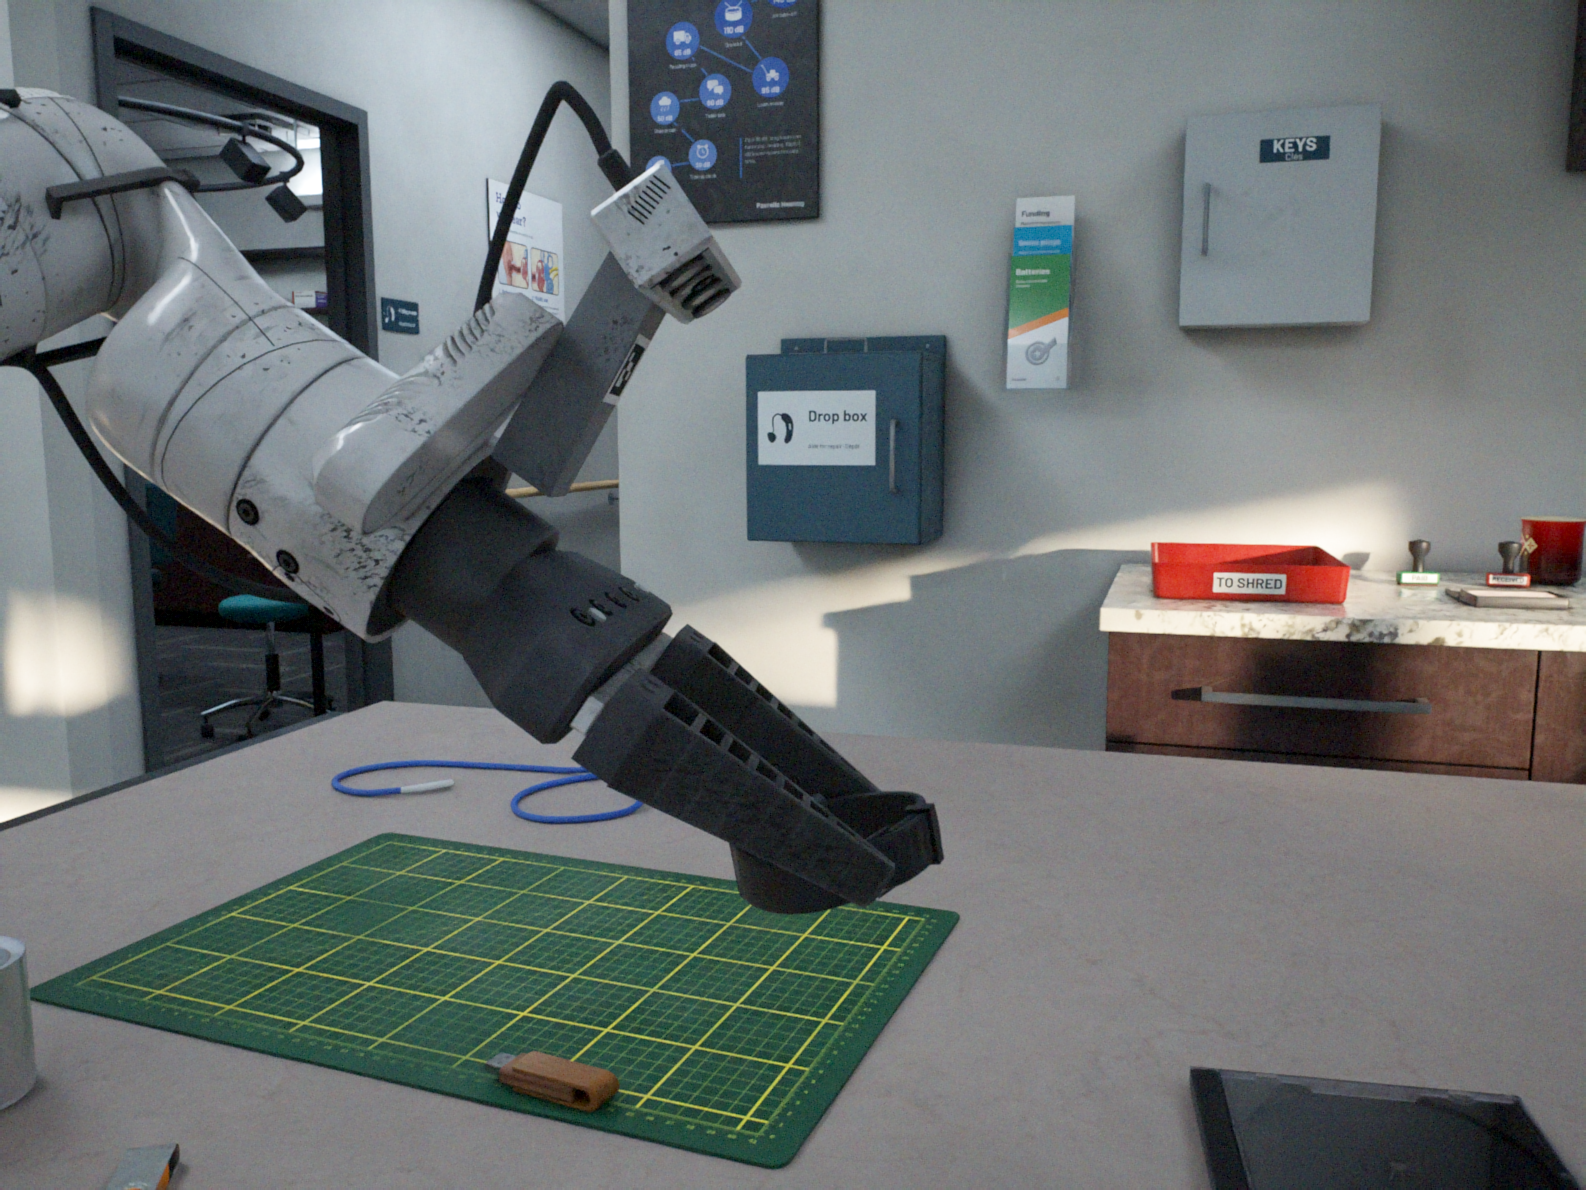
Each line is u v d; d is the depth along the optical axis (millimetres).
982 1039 640
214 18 3265
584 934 768
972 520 2241
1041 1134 554
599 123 366
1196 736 1636
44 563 2866
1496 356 1970
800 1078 598
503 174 4655
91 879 870
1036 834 962
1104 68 2082
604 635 348
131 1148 527
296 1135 554
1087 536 2187
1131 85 2073
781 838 352
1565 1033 645
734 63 2247
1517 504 1988
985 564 2244
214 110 6431
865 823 430
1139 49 2063
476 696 4609
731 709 432
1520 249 1942
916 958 732
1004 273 2170
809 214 2243
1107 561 2182
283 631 7188
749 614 2387
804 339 2274
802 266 2271
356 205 3859
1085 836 957
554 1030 646
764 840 351
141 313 363
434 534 372
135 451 371
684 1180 520
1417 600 1694
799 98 2222
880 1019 657
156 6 3083
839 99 2214
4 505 2878
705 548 2395
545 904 816
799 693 2378
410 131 4096
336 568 364
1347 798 1053
